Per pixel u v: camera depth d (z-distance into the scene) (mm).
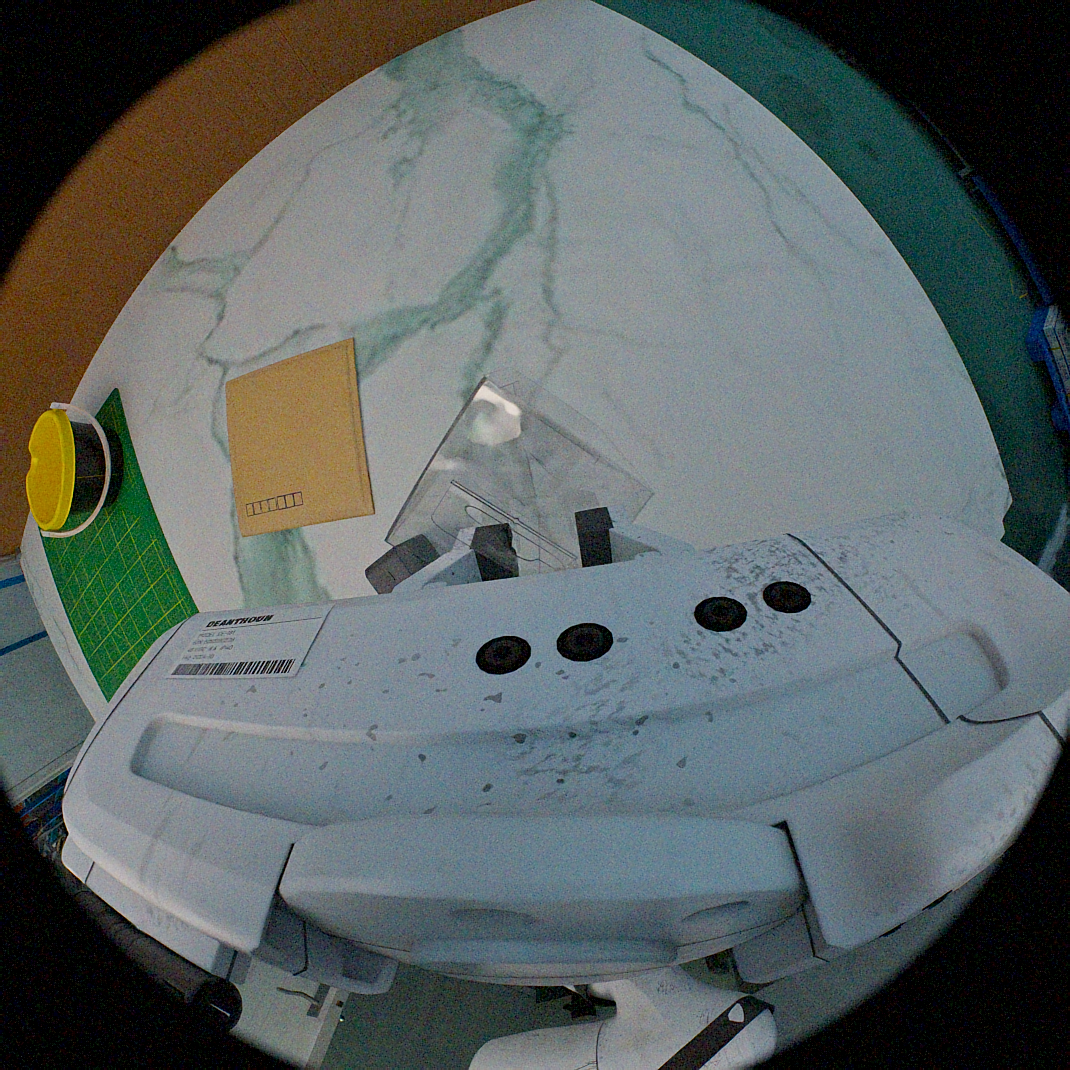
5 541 476
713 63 1033
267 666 69
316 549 483
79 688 564
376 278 439
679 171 399
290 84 324
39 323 306
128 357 465
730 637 57
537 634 67
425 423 458
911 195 1047
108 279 381
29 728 775
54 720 922
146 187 307
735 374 433
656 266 421
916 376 411
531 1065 144
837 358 419
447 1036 1113
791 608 58
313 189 423
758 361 429
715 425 442
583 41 364
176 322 455
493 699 56
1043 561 1219
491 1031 1273
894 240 1111
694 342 431
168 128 249
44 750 792
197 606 505
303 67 306
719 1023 138
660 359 436
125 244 359
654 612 66
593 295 431
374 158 414
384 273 438
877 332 408
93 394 476
